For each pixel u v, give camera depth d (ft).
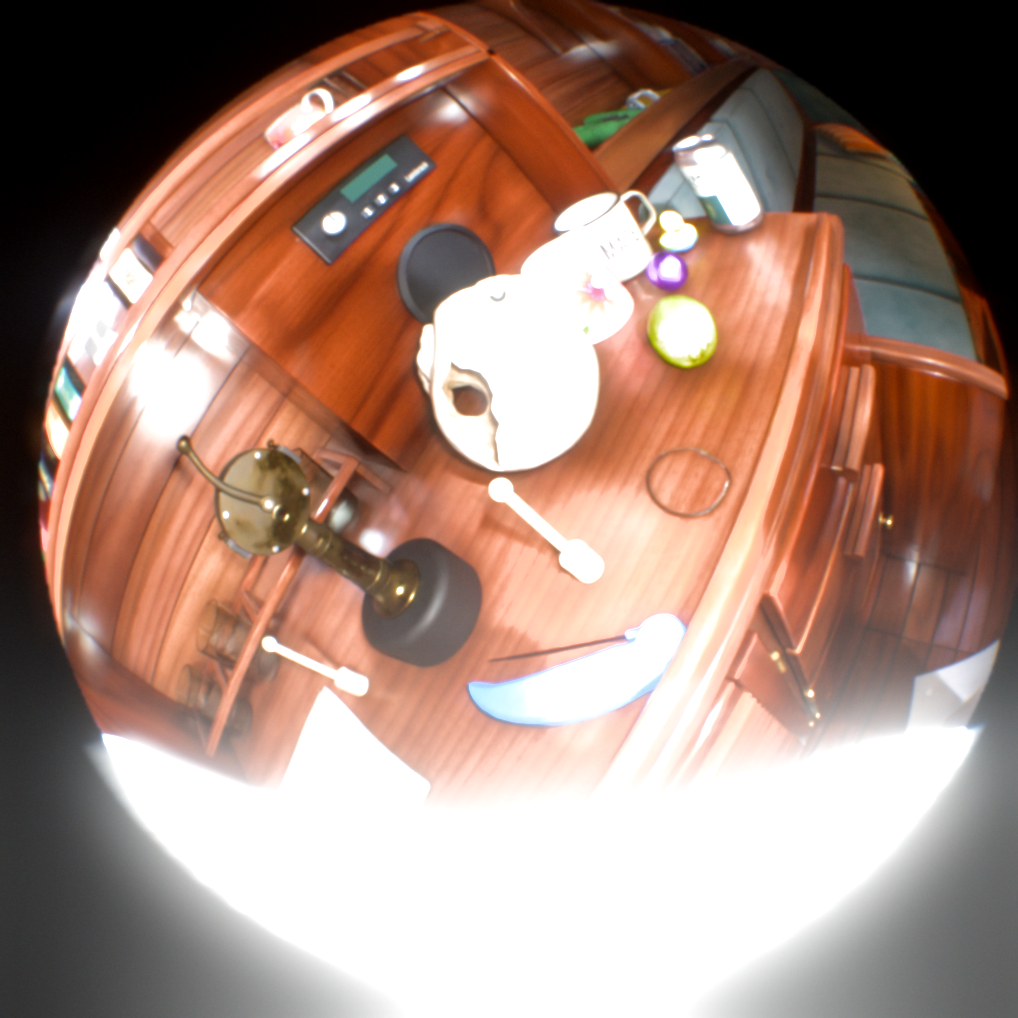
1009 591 1.796
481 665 1.201
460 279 1.846
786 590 1.109
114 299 1.147
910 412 1.880
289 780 1.325
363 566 1.170
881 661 2.733
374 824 1.051
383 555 1.688
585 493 1.312
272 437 1.881
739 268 1.432
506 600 1.271
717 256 1.530
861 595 2.550
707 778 1.102
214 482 0.869
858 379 1.293
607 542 1.189
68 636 0.884
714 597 0.852
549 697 0.974
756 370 1.187
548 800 0.896
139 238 0.902
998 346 2.513
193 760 1.263
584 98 2.600
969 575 2.413
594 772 0.885
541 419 1.152
